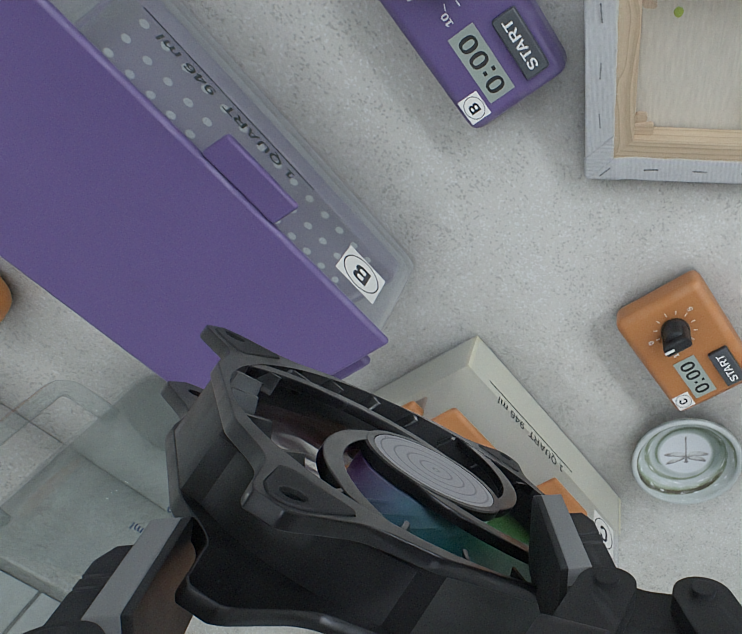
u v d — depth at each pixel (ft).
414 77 1.505
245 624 0.463
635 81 1.384
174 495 0.548
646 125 1.482
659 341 1.756
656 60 1.410
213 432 0.560
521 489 0.890
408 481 0.639
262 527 0.522
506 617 0.567
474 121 1.456
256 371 0.694
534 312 1.819
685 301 1.693
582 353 1.891
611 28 1.301
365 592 0.519
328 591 0.516
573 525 0.543
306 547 0.516
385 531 0.501
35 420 1.998
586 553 0.506
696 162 1.533
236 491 0.533
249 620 0.463
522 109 1.539
